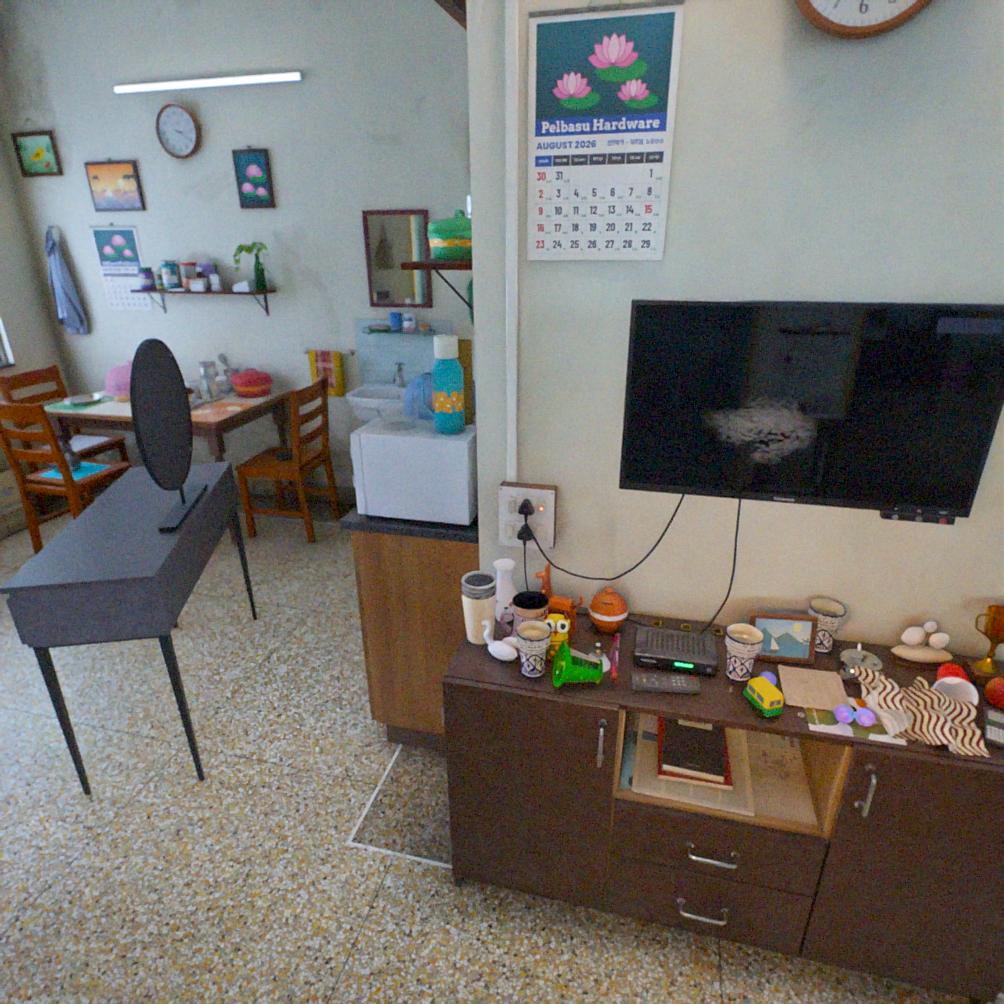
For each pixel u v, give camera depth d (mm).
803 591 1602
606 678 1480
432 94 3235
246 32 3343
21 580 1804
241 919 1701
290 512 3713
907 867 1355
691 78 1258
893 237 1274
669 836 1488
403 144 3359
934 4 1129
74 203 3969
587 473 1626
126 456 4276
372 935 1659
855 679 1440
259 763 2200
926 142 1204
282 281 3821
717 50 1231
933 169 1217
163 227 3881
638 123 1305
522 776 1532
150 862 1857
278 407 4023
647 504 1617
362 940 1647
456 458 1808
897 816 1313
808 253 1321
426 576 1959
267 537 3831
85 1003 1518
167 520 2128
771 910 1496
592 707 1402
